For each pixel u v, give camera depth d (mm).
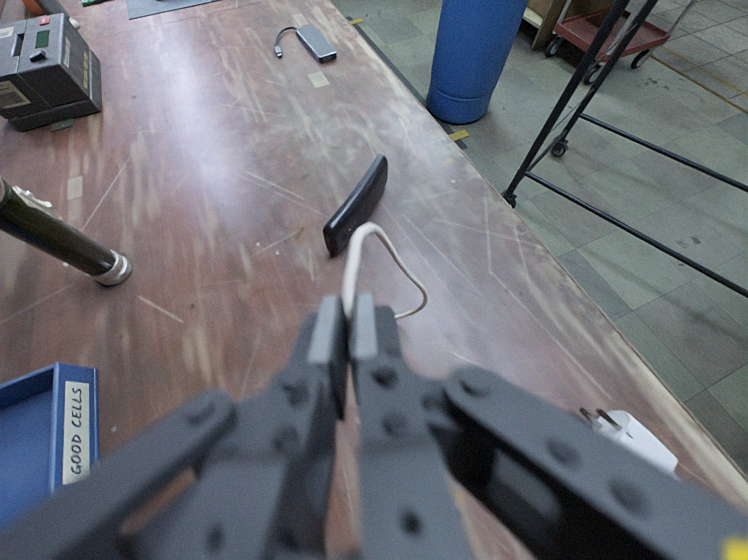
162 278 325
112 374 279
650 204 1298
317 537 52
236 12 611
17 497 233
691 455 240
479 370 60
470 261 327
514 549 215
